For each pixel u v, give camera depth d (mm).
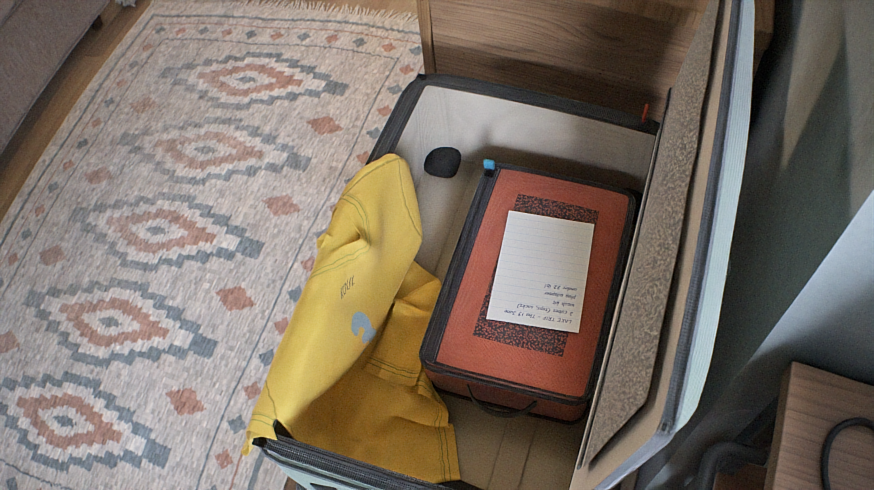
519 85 984
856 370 604
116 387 1504
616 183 953
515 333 812
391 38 1862
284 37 1883
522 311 818
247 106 1786
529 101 840
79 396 1498
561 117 863
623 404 471
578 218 864
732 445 622
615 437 502
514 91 848
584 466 569
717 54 510
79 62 1918
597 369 800
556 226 857
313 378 741
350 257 769
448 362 809
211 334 1545
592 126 860
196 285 1590
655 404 408
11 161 1779
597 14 816
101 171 1731
